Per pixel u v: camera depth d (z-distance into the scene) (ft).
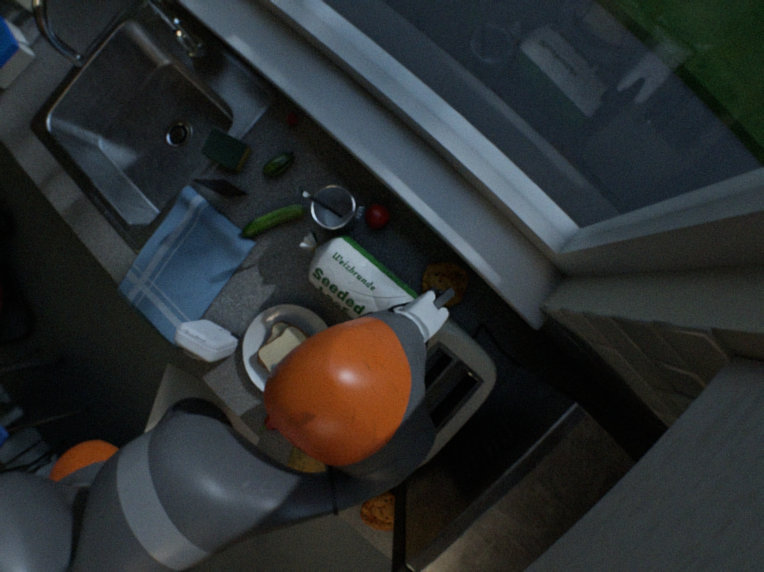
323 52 2.217
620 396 2.195
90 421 6.095
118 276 2.851
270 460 1.190
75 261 6.085
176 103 3.384
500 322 2.632
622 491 0.842
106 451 2.147
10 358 6.225
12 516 0.971
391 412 1.012
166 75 3.391
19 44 2.772
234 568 5.918
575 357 2.399
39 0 1.695
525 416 1.978
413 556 1.749
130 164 3.425
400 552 1.869
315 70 2.248
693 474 0.715
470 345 2.042
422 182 2.206
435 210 2.202
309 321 2.690
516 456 1.747
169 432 1.041
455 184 2.191
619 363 1.694
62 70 2.888
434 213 2.202
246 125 2.745
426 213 2.206
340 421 0.952
